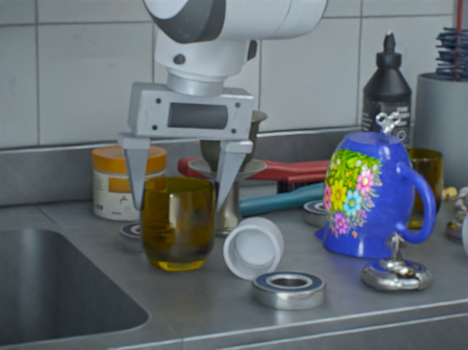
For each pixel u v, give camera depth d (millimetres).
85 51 1470
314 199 1460
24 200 1466
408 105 1529
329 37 1606
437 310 1129
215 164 1326
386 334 1111
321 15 1080
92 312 1245
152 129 1167
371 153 1253
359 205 1254
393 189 1254
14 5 1422
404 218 1274
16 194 1460
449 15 1680
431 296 1149
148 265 1231
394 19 1642
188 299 1127
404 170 1252
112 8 1473
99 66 1481
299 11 1059
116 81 1494
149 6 1022
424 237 1244
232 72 1156
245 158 1324
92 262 1242
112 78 1491
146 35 1498
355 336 1097
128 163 1184
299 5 1055
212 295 1140
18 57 1436
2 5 1416
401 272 1176
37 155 1461
